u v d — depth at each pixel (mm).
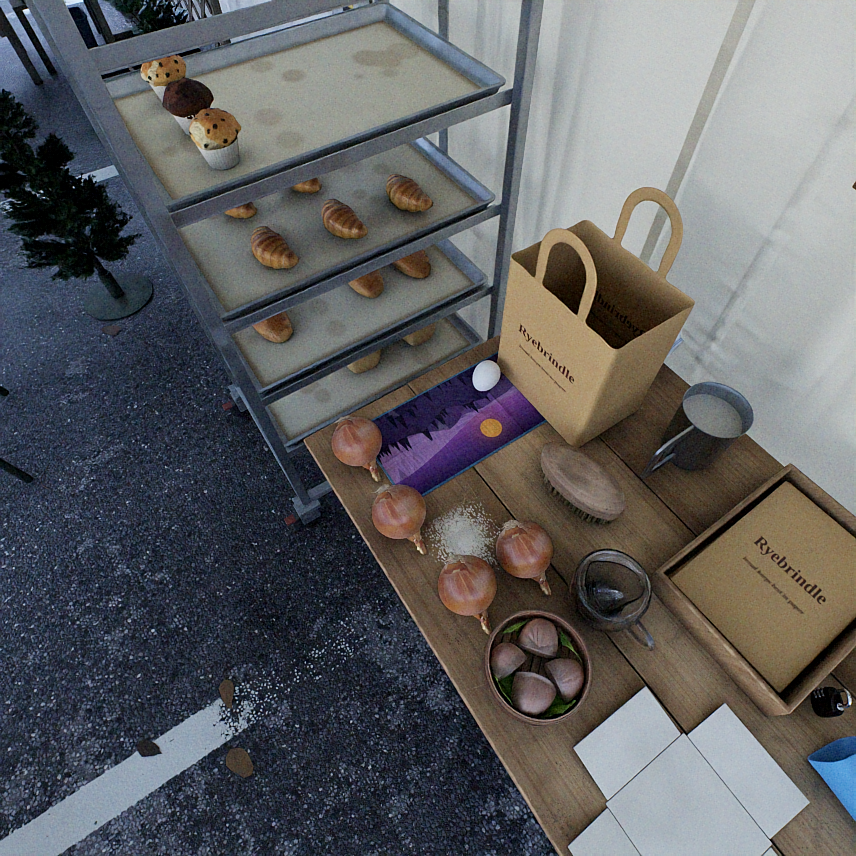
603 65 863
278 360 1184
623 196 969
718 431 763
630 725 634
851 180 666
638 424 871
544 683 629
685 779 609
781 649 650
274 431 1162
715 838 580
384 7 1096
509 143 977
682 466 820
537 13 803
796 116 685
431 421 880
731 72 725
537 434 864
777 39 662
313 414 1371
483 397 904
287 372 1165
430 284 1306
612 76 860
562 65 936
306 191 1123
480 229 1441
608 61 852
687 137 820
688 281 950
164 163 832
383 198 1135
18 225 1694
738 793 601
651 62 802
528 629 668
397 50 1025
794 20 639
